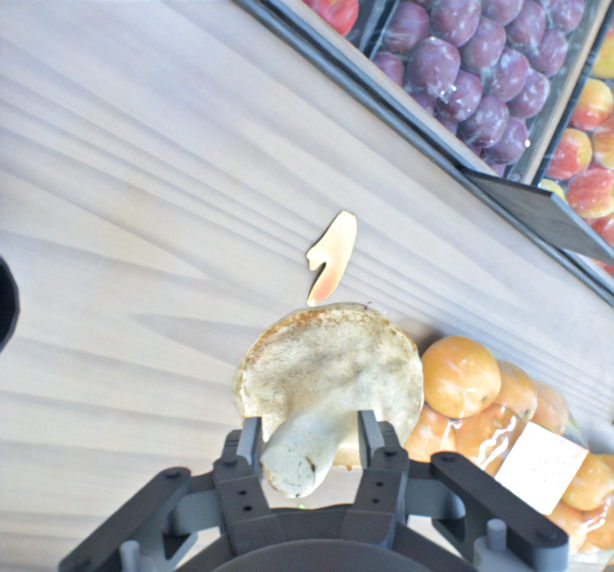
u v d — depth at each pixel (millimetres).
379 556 115
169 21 348
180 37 354
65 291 372
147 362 421
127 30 337
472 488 181
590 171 763
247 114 394
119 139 357
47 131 334
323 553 113
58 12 315
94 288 382
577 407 786
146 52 347
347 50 417
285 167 424
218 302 434
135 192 373
